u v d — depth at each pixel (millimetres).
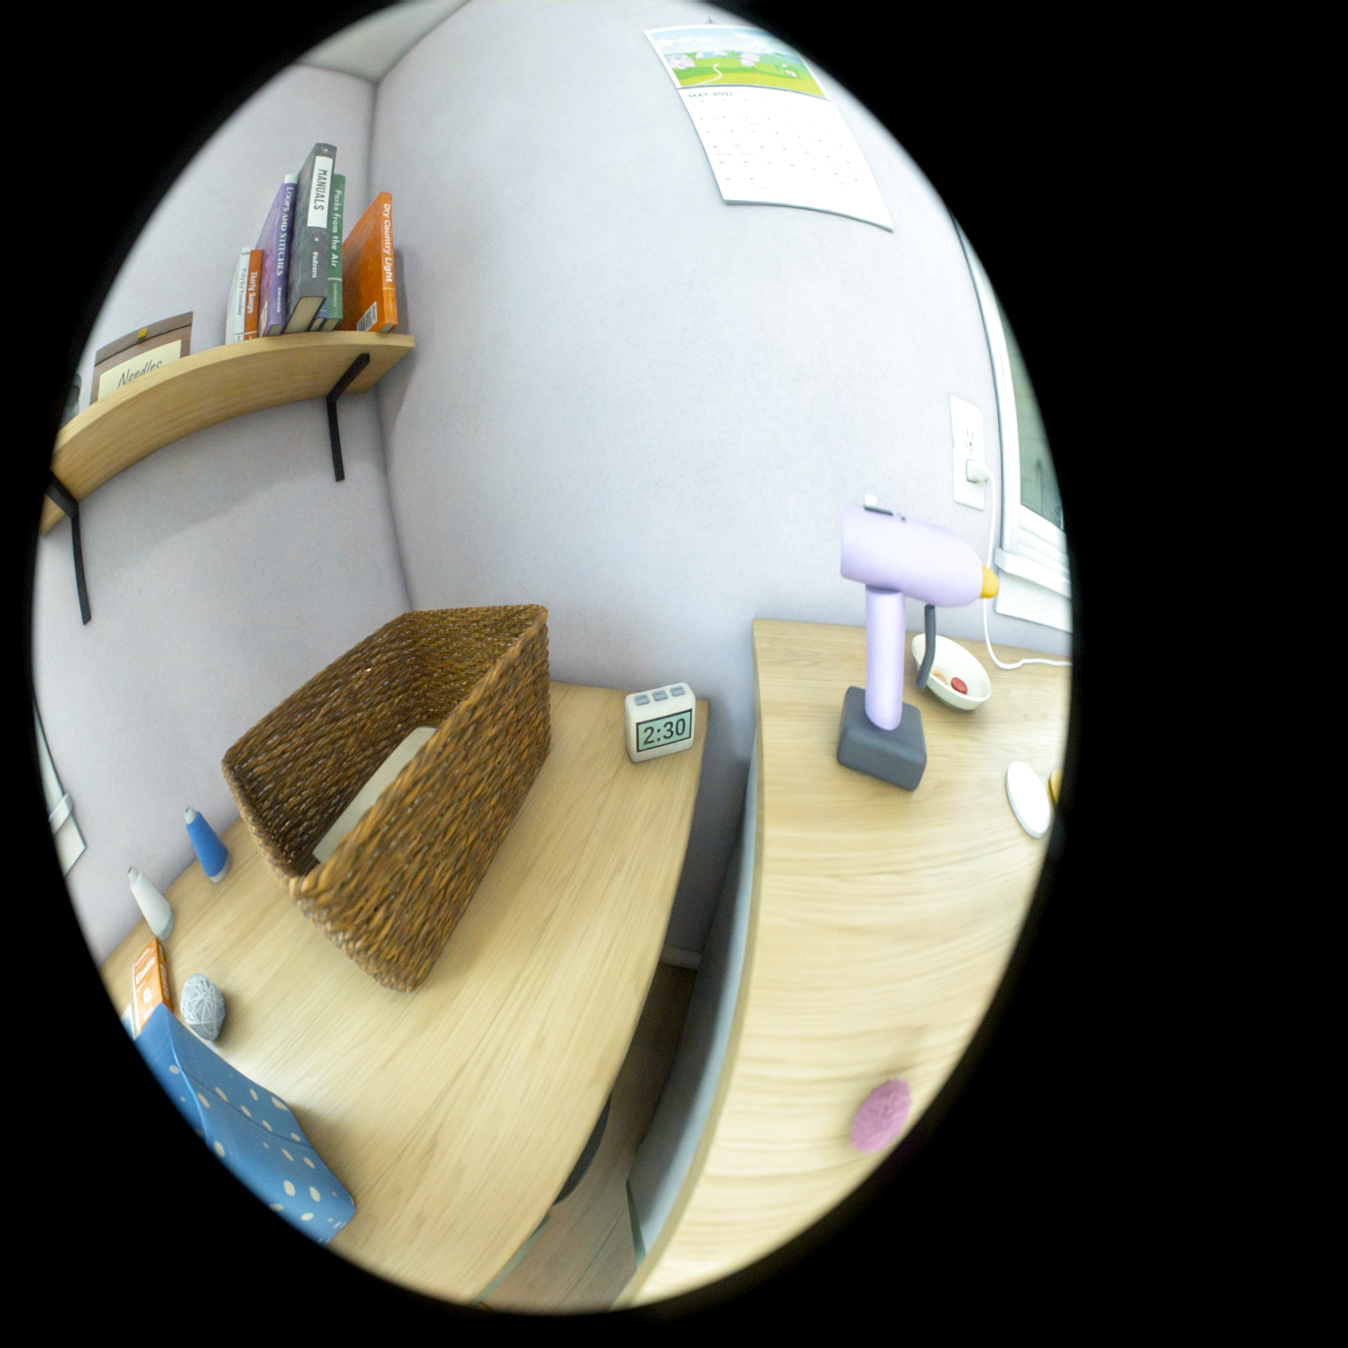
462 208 368
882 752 143
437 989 210
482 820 302
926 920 60
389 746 496
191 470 275
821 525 319
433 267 441
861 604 312
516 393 471
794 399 286
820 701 240
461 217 377
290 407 439
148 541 214
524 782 388
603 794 380
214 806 336
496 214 355
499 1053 166
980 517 138
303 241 196
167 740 258
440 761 239
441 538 651
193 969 127
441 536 650
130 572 184
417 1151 89
